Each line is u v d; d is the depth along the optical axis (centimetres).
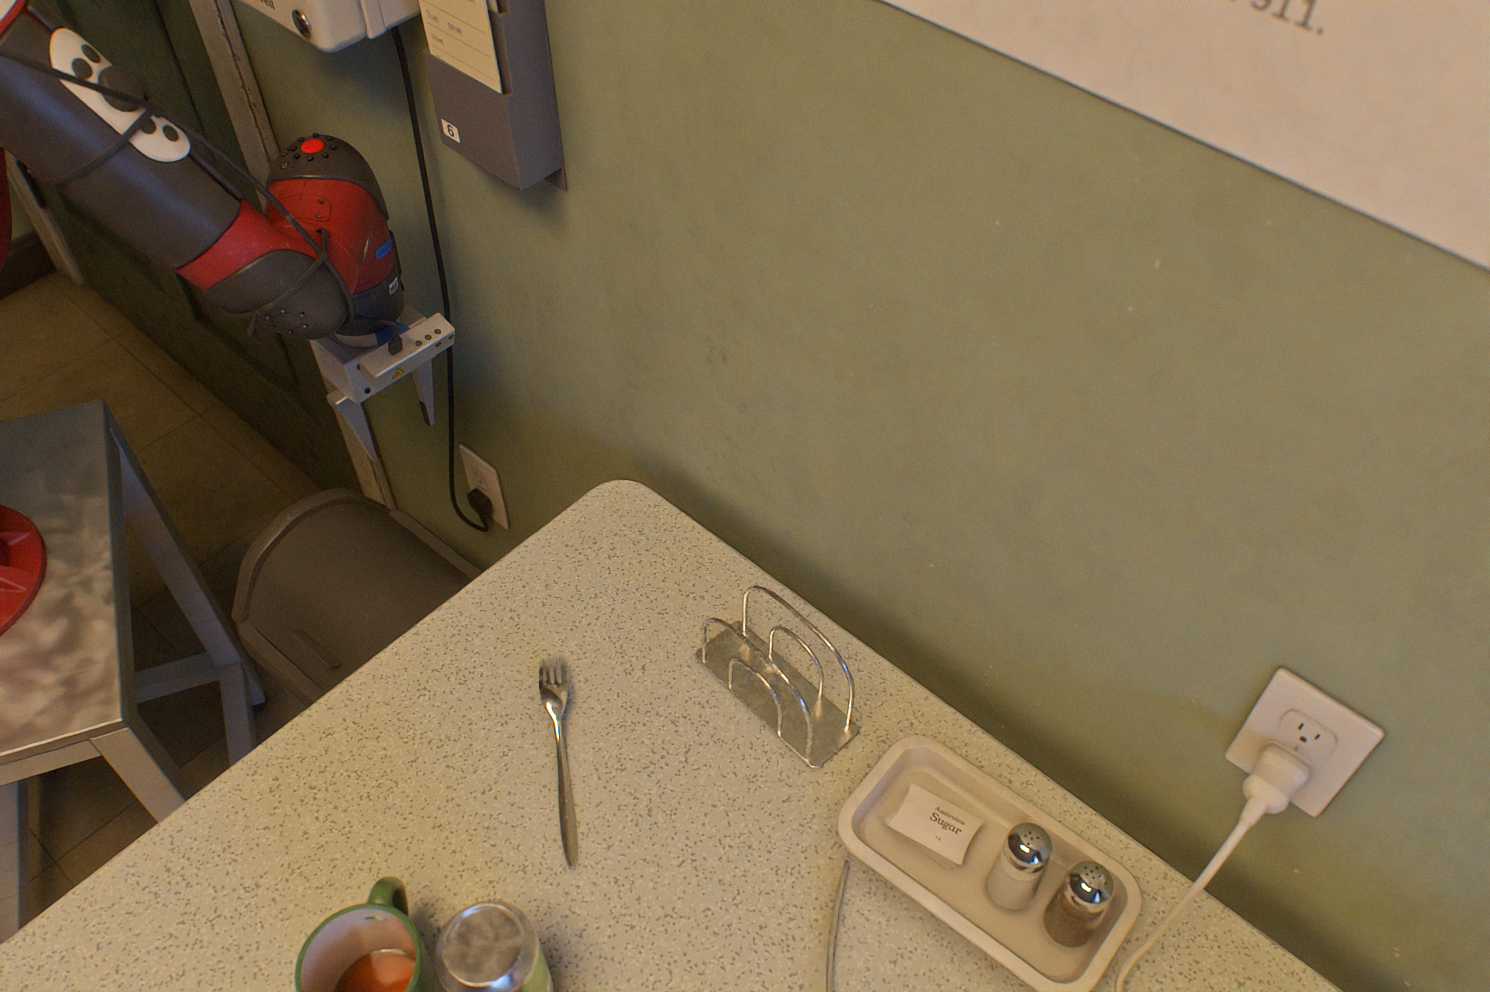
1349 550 68.3
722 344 100.1
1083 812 97.3
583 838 95.6
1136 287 68.0
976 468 86.8
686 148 88.4
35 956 89.3
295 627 143.7
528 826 96.2
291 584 144.1
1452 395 58.7
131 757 117.7
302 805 97.2
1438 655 68.3
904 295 81.5
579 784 98.5
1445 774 73.0
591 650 106.7
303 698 143.1
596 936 90.7
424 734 101.3
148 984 88.1
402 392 158.0
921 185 74.7
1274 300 62.5
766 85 79.0
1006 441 83.0
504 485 152.2
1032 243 71.3
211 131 151.3
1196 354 67.8
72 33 81.7
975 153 70.4
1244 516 72.2
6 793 162.6
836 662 106.1
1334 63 53.2
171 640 194.5
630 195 96.8
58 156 82.1
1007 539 89.1
